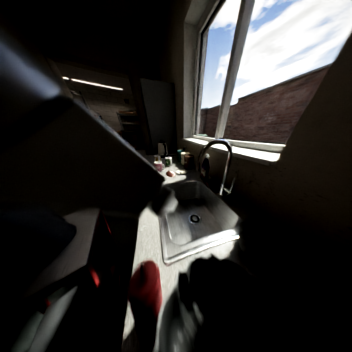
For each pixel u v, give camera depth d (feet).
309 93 10.291
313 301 0.839
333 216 1.235
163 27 5.481
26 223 1.416
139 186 0.299
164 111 5.261
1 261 1.337
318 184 1.267
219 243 1.358
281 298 1.047
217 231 2.104
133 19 6.051
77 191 0.202
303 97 10.574
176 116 5.464
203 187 2.697
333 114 1.148
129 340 0.880
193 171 3.436
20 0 5.778
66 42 6.343
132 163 0.256
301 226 1.454
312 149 1.263
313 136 1.250
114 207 0.266
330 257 1.326
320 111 1.205
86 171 0.199
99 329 2.360
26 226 1.416
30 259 1.446
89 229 1.884
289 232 1.575
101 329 2.390
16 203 0.166
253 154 1.854
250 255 1.159
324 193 1.247
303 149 1.316
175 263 1.195
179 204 2.766
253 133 14.396
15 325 3.147
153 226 1.576
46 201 0.182
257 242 1.172
